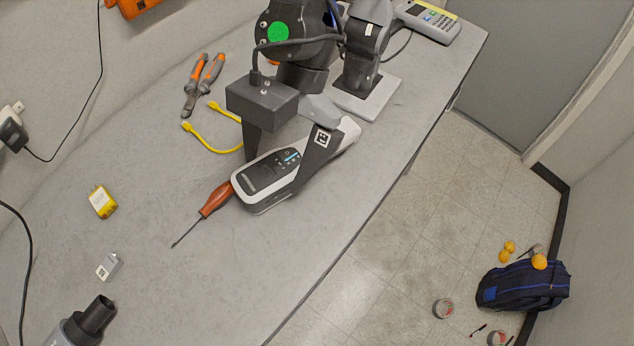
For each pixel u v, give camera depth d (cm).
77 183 47.9
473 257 129.9
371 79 54.5
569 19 85.1
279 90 28.9
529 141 151.6
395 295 122.8
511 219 139.3
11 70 30.8
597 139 105.1
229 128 53.6
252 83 28.6
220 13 65.1
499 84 142.9
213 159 50.1
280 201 46.0
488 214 141.5
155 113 56.3
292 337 114.4
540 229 135.2
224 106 56.5
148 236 42.9
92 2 37.6
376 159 49.9
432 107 56.4
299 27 24.2
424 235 136.9
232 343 35.2
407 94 58.2
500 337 107.7
